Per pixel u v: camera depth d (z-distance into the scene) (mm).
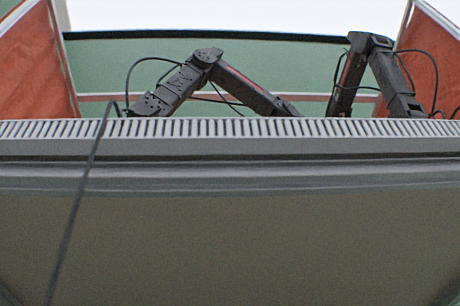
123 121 474
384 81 737
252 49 2773
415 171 478
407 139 474
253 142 460
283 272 732
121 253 649
